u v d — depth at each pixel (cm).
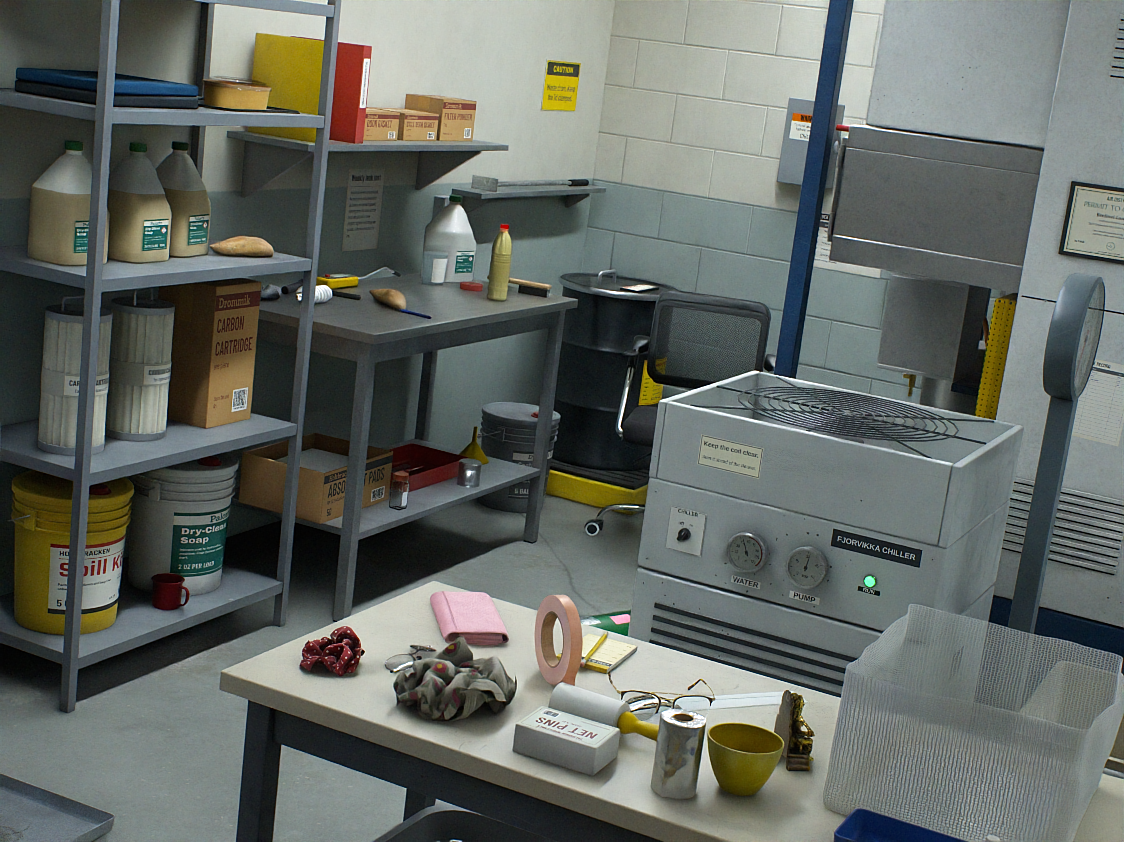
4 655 461.3
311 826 386.5
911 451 423.2
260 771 246.9
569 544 626.1
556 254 721.7
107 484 450.8
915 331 518.6
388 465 548.4
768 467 378.7
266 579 504.8
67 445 431.9
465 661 250.2
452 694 234.0
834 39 441.1
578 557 611.7
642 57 719.2
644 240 730.5
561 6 680.9
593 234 741.1
